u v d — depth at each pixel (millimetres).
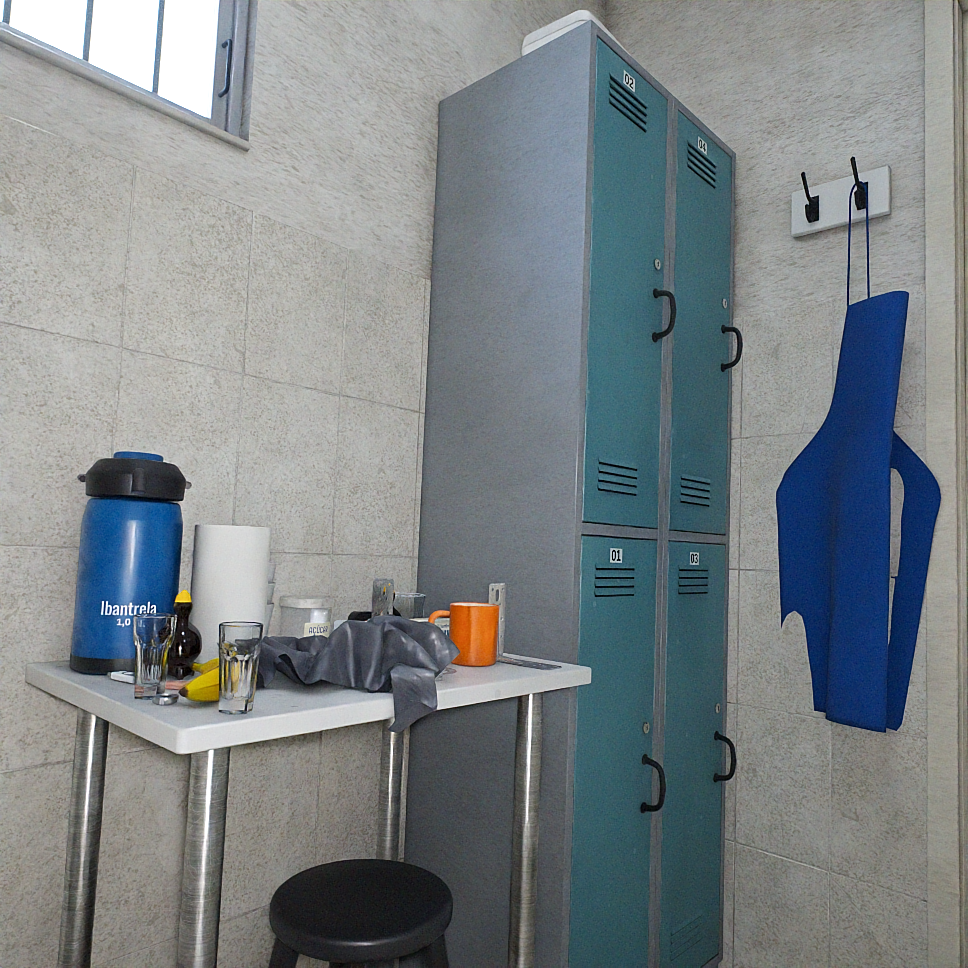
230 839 1256
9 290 1038
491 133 1526
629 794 1408
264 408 1320
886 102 1598
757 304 1755
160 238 1193
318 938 930
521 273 1438
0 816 1016
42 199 1071
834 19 1688
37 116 1070
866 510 1459
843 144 1651
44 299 1070
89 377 1112
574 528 1303
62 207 1090
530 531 1370
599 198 1380
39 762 1052
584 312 1337
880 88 1608
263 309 1323
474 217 1539
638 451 1458
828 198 1644
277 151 1352
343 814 1423
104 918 1110
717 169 1733
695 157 1655
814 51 1713
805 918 1571
